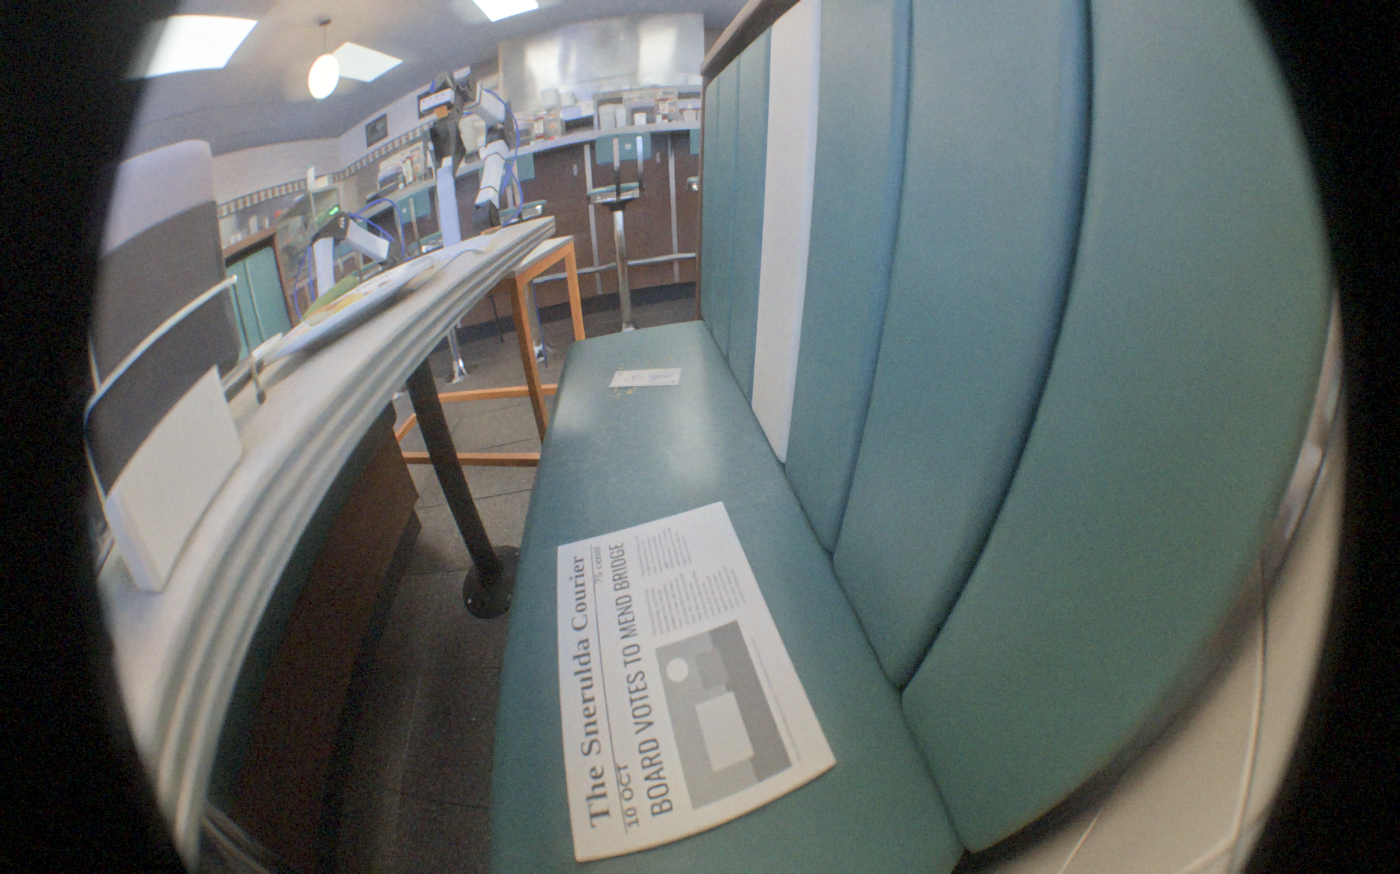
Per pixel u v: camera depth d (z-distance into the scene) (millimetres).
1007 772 143
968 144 165
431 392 668
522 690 301
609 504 508
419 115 3412
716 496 517
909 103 210
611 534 456
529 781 236
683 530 461
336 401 134
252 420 116
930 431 239
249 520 61
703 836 217
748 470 556
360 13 1135
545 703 295
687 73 4049
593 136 1956
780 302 491
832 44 278
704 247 933
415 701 620
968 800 170
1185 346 57
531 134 2127
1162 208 57
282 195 1939
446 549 1013
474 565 961
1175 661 51
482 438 1506
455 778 516
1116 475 99
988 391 183
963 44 143
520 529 1103
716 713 292
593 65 3700
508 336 2522
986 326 180
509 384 1904
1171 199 50
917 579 256
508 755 250
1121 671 81
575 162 2201
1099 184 88
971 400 198
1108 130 74
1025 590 154
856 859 190
